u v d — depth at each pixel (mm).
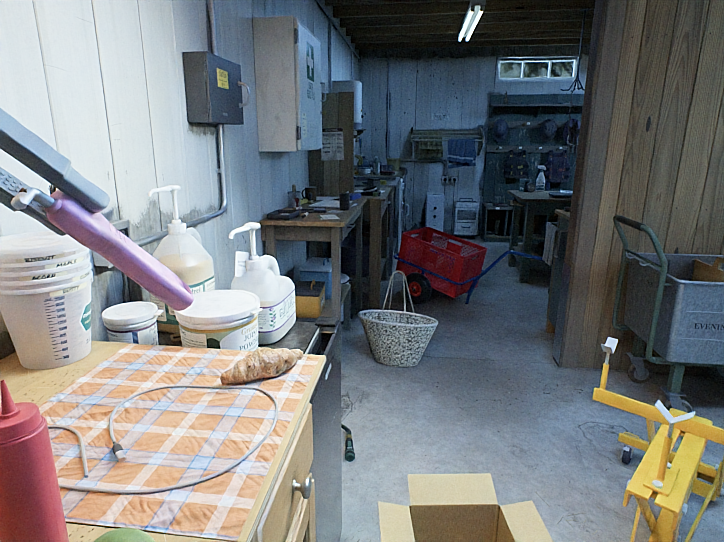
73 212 335
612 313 2660
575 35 5117
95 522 529
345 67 5126
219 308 1032
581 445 2071
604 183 2489
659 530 1510
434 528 1354
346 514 1692
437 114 6264
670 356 2112
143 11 1370
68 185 336
